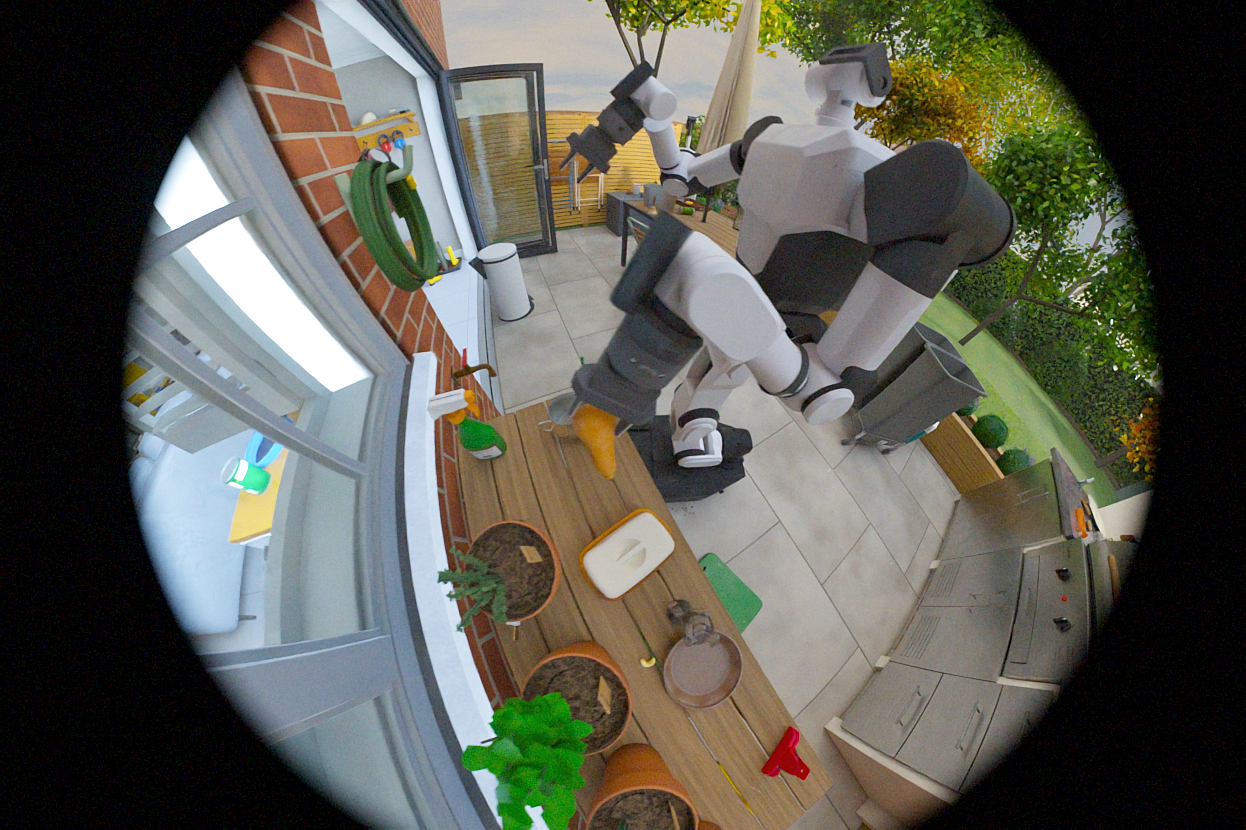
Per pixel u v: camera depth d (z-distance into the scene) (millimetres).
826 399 277
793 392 300
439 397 345
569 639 320
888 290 193
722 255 175
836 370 283
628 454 557
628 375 255
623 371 255
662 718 243
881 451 1490
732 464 1174
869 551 1048
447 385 691
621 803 107
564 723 151
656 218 175
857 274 311
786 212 263
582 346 1833
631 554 376
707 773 173
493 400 1467
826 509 1218
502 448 504
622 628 342
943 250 135
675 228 171
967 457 1197
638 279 202
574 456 540
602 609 360
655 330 219
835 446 1493
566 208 3111
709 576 977
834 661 702
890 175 145
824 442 1508
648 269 196
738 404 1641
